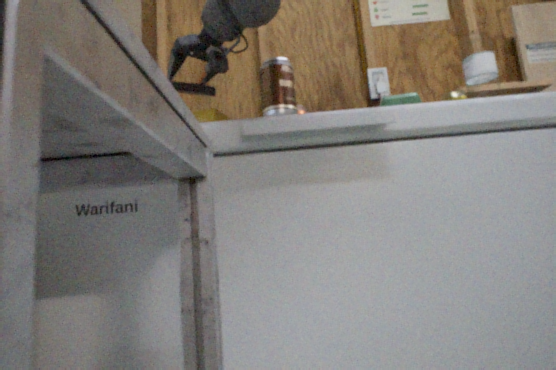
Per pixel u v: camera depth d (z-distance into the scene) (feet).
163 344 1.739
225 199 1.851
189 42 2.615
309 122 1.774
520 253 1.743
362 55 4.456
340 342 1.707
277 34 4.737
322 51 4.668
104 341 1.753
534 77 4.117
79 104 0.562
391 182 1.830
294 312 1.740
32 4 0.374
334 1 4.786
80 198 1.884
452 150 1.845
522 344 1.671
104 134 0.729
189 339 1.260
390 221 1.796
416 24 4.679
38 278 1.823
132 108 0.651
